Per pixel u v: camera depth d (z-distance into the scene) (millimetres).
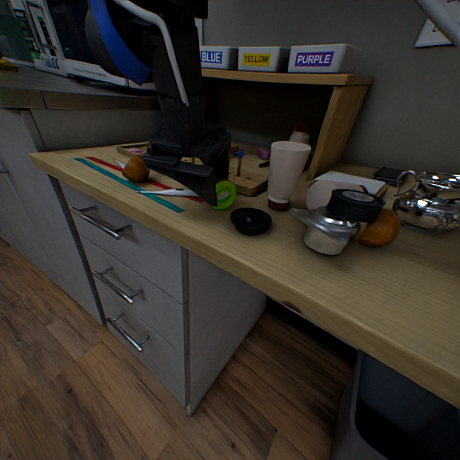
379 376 787
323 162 575
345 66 492
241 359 982
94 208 558
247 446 776
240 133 889
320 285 268
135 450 758
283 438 799
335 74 461
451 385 206
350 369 994
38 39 775
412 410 773
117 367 936
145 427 798
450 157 600
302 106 731
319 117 715
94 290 857
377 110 637
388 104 622
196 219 376
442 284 288
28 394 870
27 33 1051
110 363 948
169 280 499
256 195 476
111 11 266
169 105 284
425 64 568
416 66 576
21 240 1143
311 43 666
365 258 318
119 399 855
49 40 1055
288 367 973
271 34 714
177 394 756
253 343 1042
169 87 269
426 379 216
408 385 747
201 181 348
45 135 589
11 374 920
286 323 1140
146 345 762
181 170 320
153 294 578
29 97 548
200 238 331
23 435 788
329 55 463
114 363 948
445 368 205
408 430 798
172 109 286
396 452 806
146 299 617
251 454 763
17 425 807
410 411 778
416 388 738
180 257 436
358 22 603
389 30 580
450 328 238
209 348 737
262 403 866
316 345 1062
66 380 901
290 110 755
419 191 373
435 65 561
